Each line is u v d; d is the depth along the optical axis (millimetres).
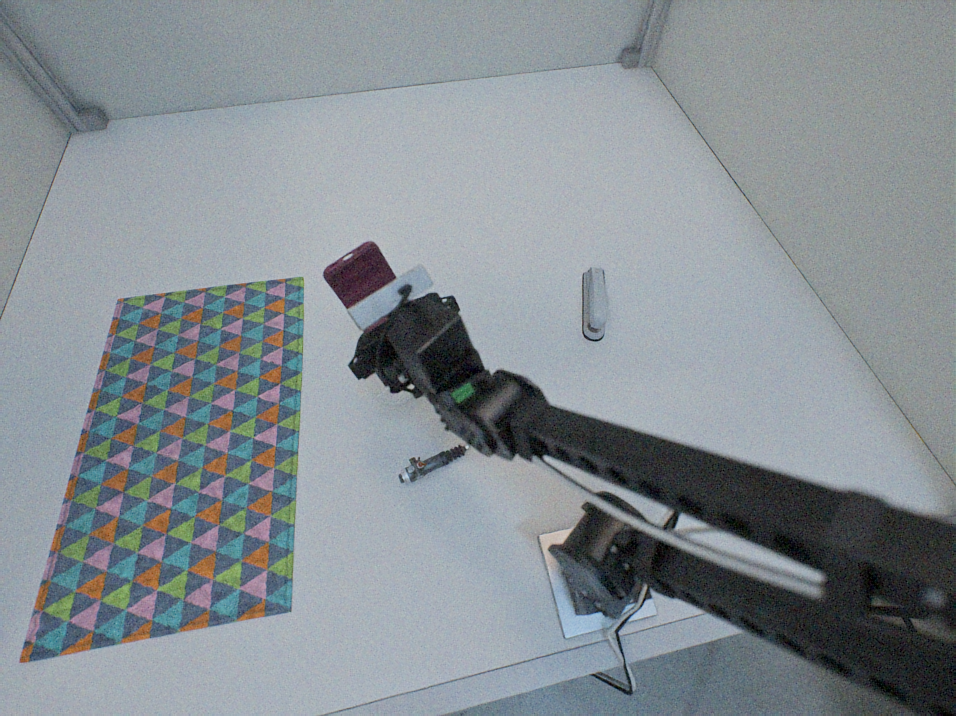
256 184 1017
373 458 706
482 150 1083
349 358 795
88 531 645
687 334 826
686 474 271
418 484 686
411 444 718
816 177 830
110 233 938
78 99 1079
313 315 840
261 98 1163
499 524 659
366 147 1085
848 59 736
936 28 613
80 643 578
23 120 966
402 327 443
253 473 688
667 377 782
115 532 645
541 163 1061
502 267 902
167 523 651
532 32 1168
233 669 569
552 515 666
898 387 752
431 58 1169
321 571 626
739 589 337
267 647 581
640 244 936
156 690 558
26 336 812
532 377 779
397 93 1198
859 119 736
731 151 1029
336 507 668
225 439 715
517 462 705
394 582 620
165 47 1029
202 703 552
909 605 195
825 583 212
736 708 1288
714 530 365
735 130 1005
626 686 586
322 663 573
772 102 895
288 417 734
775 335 827
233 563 626
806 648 289
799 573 630
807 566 228
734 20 952
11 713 545
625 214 979
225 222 957
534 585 619
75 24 961
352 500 674
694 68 1100
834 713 1284
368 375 560
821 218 835
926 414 716
